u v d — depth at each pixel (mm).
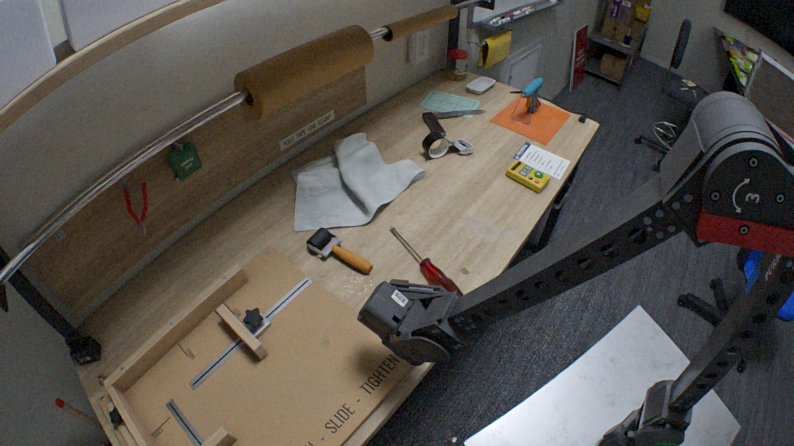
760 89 1345
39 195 466
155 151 522
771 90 1283
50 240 507
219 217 872
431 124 1114
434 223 867
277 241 824
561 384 584
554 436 523
